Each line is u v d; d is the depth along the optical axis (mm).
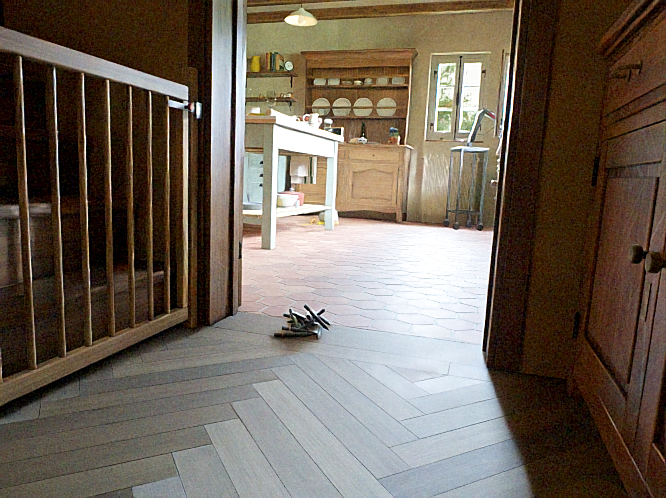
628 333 815
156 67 1586
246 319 1752
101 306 1308
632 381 765
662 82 735
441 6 5382
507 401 1185
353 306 1998
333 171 4630
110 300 1262
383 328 1722
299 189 6103
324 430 1013
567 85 1241
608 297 957
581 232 1277
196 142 1549
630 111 908
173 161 1613
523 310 1334
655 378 673
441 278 2646
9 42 925
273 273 2578
